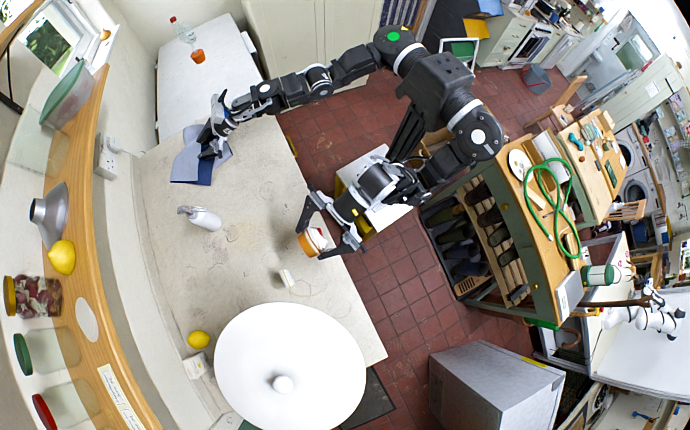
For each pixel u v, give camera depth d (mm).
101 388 177
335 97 1779
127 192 603
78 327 195
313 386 332
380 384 1349
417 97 457
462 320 1432
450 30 1484
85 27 401
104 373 181
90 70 449
